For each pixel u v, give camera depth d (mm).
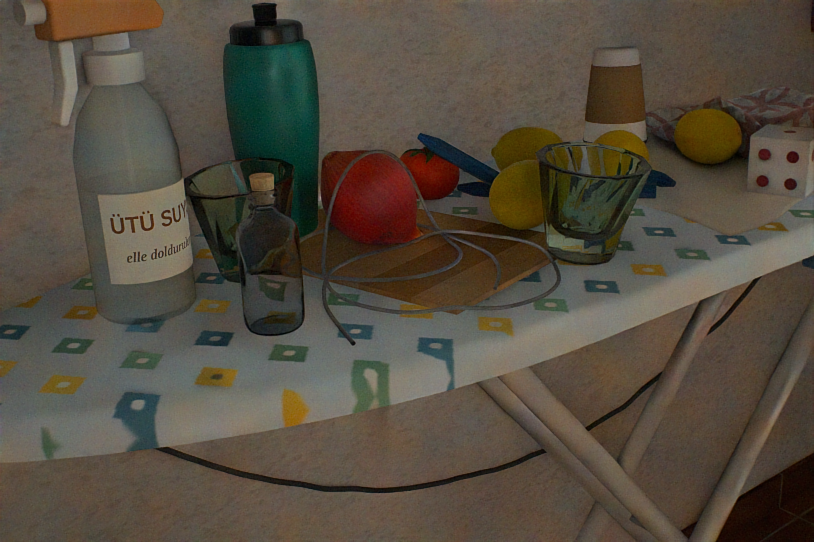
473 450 1422
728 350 1754
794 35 1638
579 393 1534
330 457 1265
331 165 761
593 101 1024
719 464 1830
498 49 1264
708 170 971
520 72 1296
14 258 963
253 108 760
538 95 1325
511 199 779
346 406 585
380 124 1183
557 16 1311
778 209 844
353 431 1278
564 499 1578
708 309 1148
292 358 607
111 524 1100
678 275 716
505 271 721
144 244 647
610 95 1010
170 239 657
